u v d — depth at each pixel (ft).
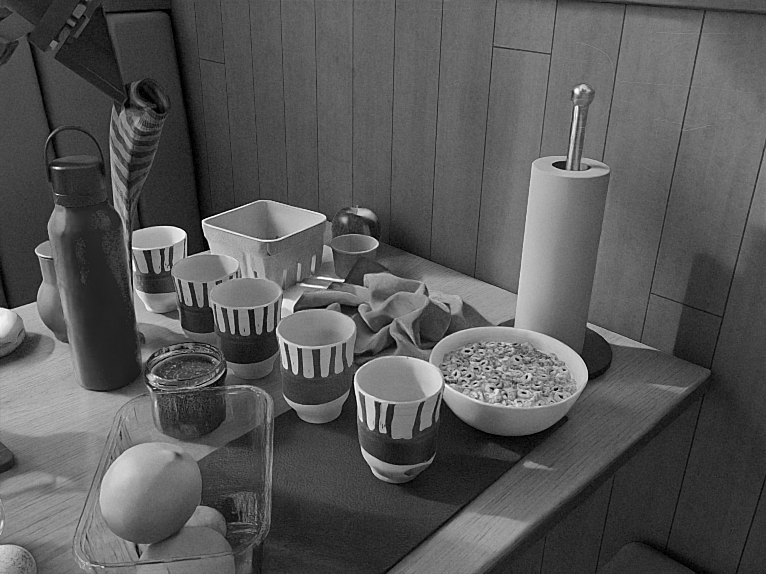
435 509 2.121
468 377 2.478
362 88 3.818
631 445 2.467
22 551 1.811
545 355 2.590
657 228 2.883
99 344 2.574
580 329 2.811
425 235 3.806
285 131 4.386
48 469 2.270
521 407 2.236
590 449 2.407
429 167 3.647
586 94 2.503
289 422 2.489
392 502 2.144
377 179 3.940
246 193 4.882
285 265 3.361
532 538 2.108
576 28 2.878
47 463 2.296
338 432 2.443
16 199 4.382
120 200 2.708
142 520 1.606
